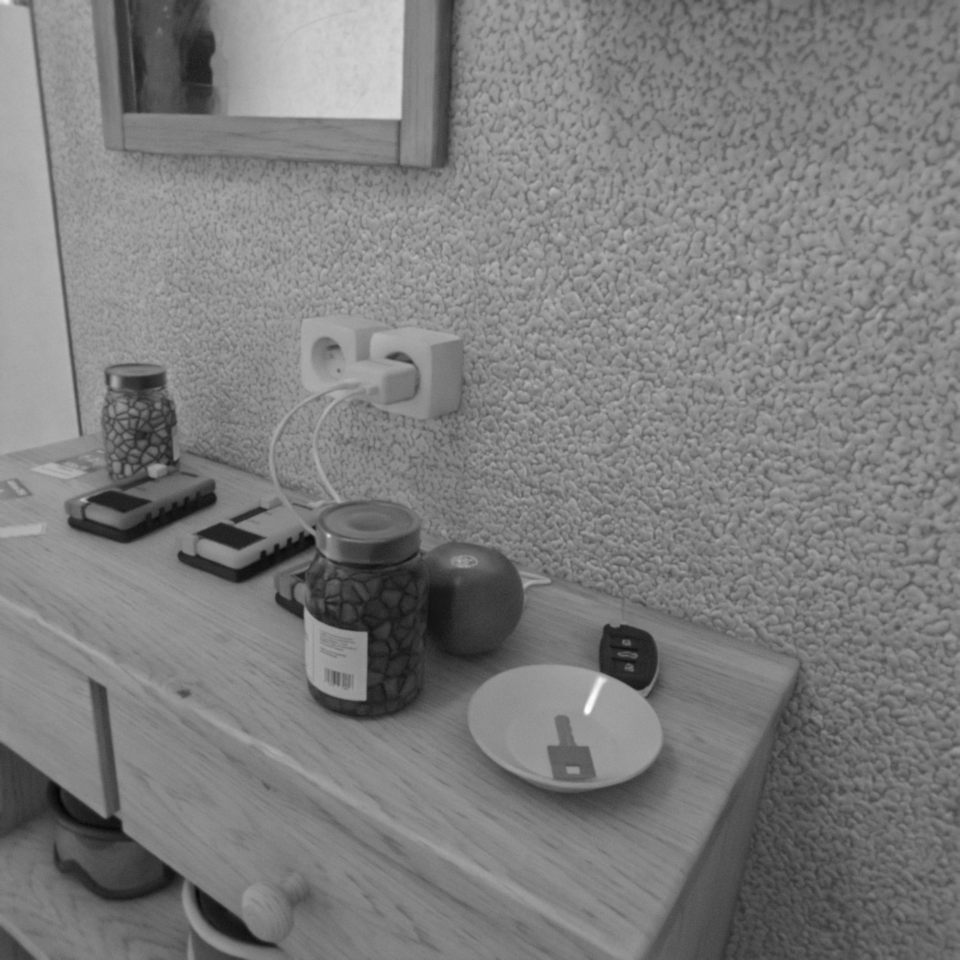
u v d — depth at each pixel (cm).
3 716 65.9
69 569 62.8
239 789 48.9
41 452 87.1
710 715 50.2
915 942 58.6
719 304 54.3
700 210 53.4
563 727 46.6
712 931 56.7
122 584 61.1
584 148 56.6
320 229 71.8
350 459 77.3
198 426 88.8
